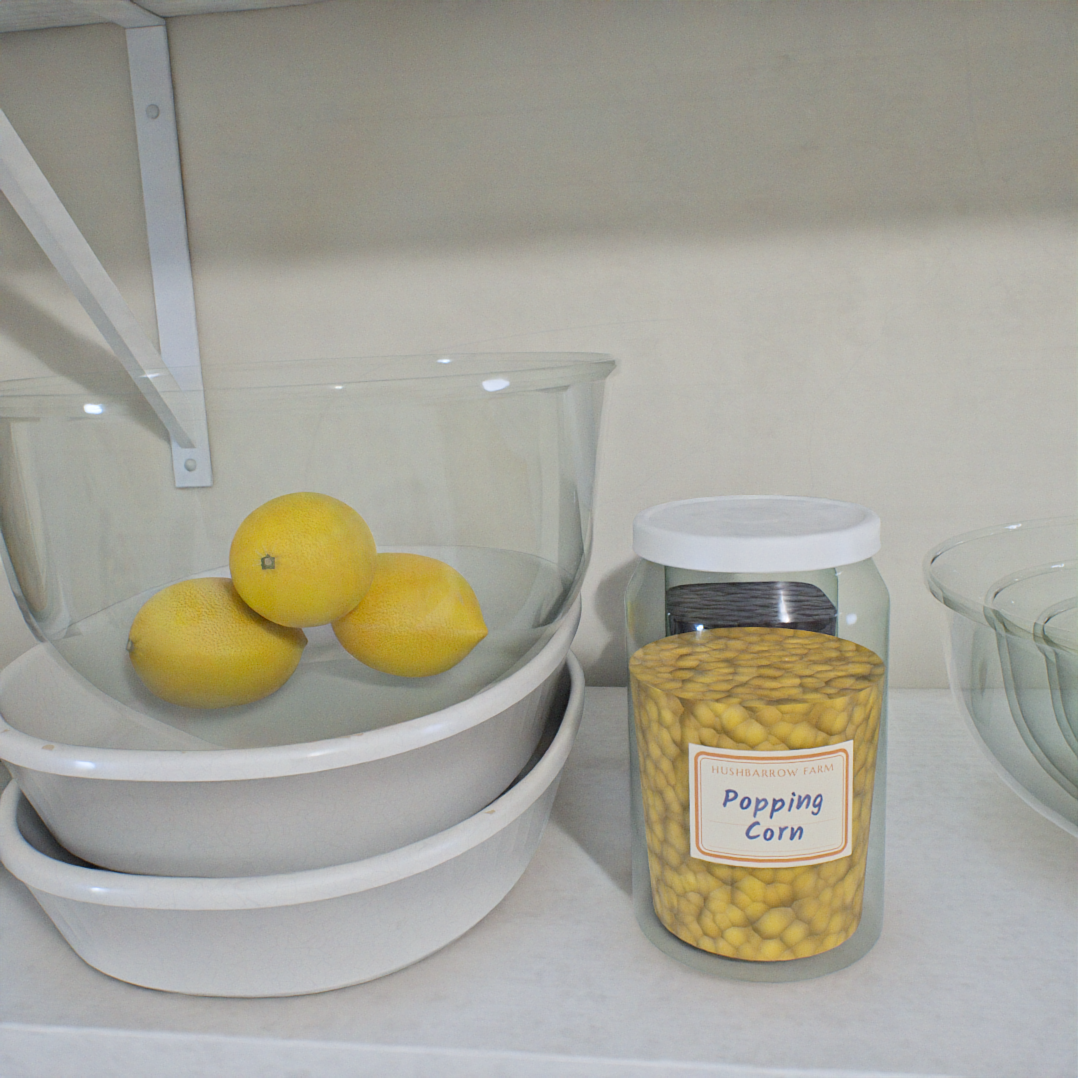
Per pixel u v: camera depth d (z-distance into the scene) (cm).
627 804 51.1
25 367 68.8
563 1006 36.4
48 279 67.4
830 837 36.0
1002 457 61.5
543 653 41.7
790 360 62.1
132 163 65.2
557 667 43.9
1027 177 58.4
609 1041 34.6
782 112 59.5
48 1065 36.8
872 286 60.7
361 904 35.3
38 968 40.0
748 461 63.6
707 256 61.6
